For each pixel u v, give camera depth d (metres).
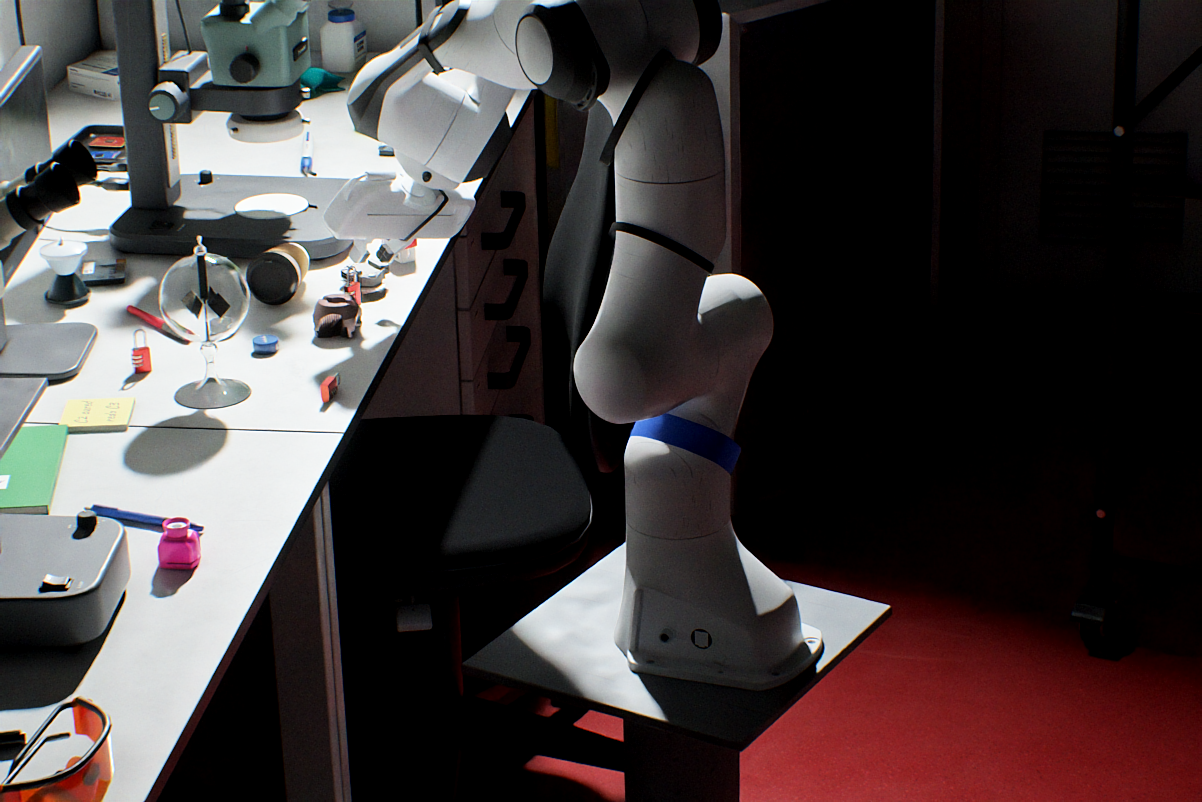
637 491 2.839
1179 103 5.136
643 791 2.966
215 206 3.596
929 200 4.562
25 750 2.283
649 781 2.955
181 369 3.159
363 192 3.167
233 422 3.012
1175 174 5.197
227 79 3.475
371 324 3.275
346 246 3.496
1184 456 4.667
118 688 2.459
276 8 3.424
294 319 3.297
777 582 2.887
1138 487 4.557
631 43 2.701
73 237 3.595
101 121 4.074
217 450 2.943
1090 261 5.281
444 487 3.524
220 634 2.551
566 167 4.543
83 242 3.575
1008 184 5.243
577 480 3.542
